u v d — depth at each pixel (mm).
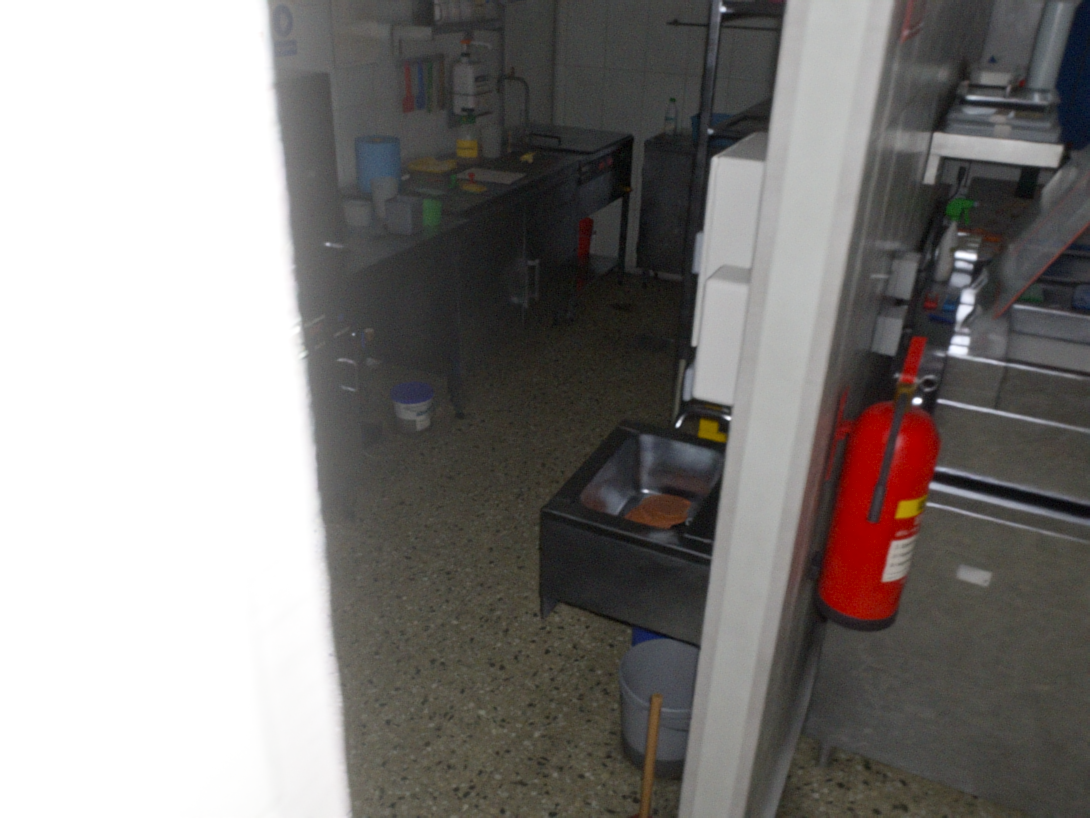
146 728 204
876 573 1629
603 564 1693
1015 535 1779
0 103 143
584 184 4647
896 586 1652
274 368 214
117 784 200
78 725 186
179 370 190
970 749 2022
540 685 2506
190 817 226
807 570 1802
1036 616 1828
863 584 1645
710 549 1600
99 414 174
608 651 2635
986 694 1949
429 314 3856
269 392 214
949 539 1843
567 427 3860
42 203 153
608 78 5312
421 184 3970
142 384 182
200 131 178
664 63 5136
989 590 1849
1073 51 4203
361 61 3800
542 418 3927
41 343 159
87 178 160
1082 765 1917
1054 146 2212
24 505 163
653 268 5320
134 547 189
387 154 3744
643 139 5368
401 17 3994
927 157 2357
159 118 171
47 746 180
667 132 5170
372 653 2601
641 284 5537
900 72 1318
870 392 2386
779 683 1799
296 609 244
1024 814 2170
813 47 1117
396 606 2788
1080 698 1858
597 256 5489
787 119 1163
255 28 185
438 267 3736
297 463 230
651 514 1903
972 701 1971
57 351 162
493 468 3540
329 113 2590
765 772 1996
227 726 231
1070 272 3086
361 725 2361
